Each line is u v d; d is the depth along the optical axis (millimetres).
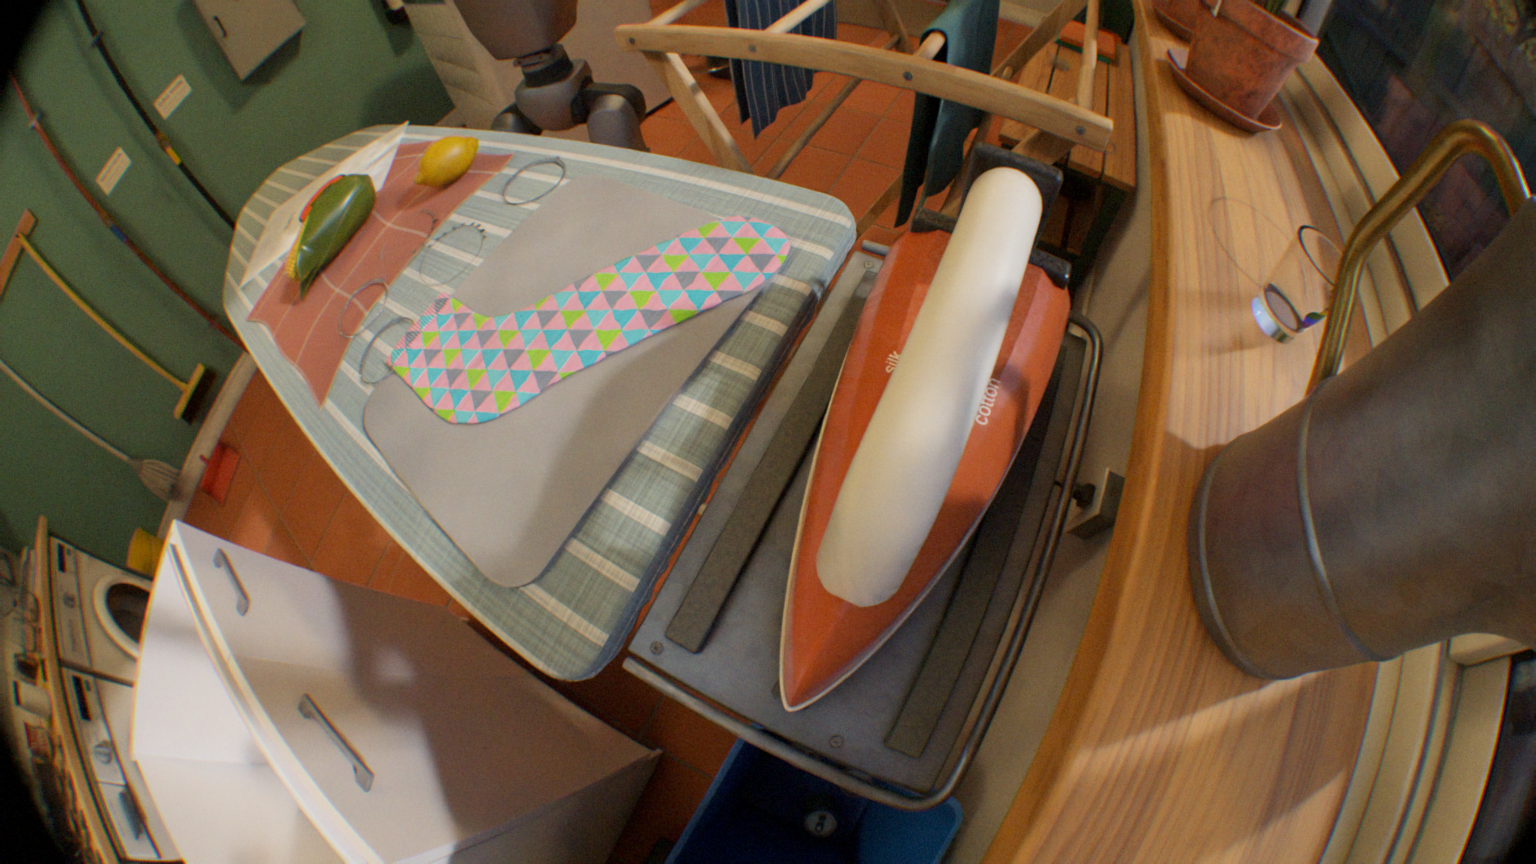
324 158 540
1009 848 138
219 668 269
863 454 148
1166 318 227
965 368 145
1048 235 1285
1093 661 168
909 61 358
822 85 1937
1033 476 275
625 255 345
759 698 234
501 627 241
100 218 526
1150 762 137
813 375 305
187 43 591
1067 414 290
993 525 259
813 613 194
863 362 232
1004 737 610
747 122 1833
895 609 199
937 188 649
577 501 267
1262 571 125
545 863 504
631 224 359
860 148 1716
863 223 1337
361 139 536
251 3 736
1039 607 755
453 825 321
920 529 147
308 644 428
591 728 814
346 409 314
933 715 219
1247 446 156
